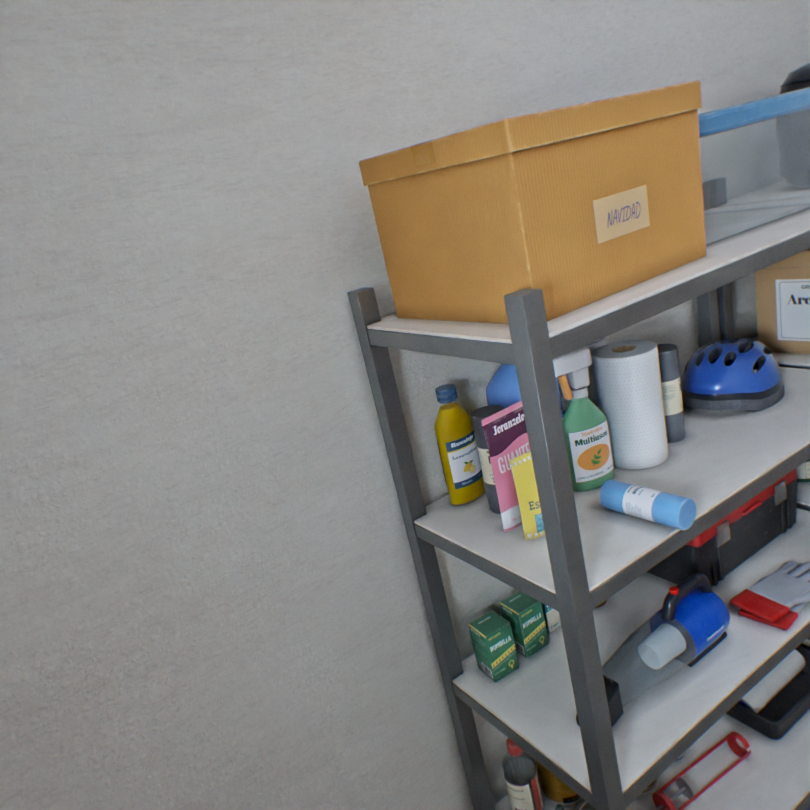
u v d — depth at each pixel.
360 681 1.391
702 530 1.160
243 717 1.256
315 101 1.156
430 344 1.066
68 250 0.989
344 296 1.239
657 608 1.540
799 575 1.516
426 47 1.257
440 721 1.530
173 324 1.082
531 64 1.395
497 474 1.191
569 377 1.261
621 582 1.059
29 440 0.998
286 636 1.280
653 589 1.605
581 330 0.927
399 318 1.213
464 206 0.981
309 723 1.338
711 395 1.471
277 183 1.141
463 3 1.287
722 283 1.085
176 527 1.134
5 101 0.927
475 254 0.999
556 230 0.946
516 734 1.300
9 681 1.035
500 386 1.299
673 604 1.335
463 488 1.345
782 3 1.810
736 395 1.460
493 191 0.926
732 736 1.644
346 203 1.214
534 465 0.957
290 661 1.293
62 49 0.953
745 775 1.581
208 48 1.053
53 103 0.956
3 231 0.945
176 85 1.036
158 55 1.017
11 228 0.949
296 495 1.246
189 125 1.053
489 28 1.326
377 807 1.466
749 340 1.580
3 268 0.951
